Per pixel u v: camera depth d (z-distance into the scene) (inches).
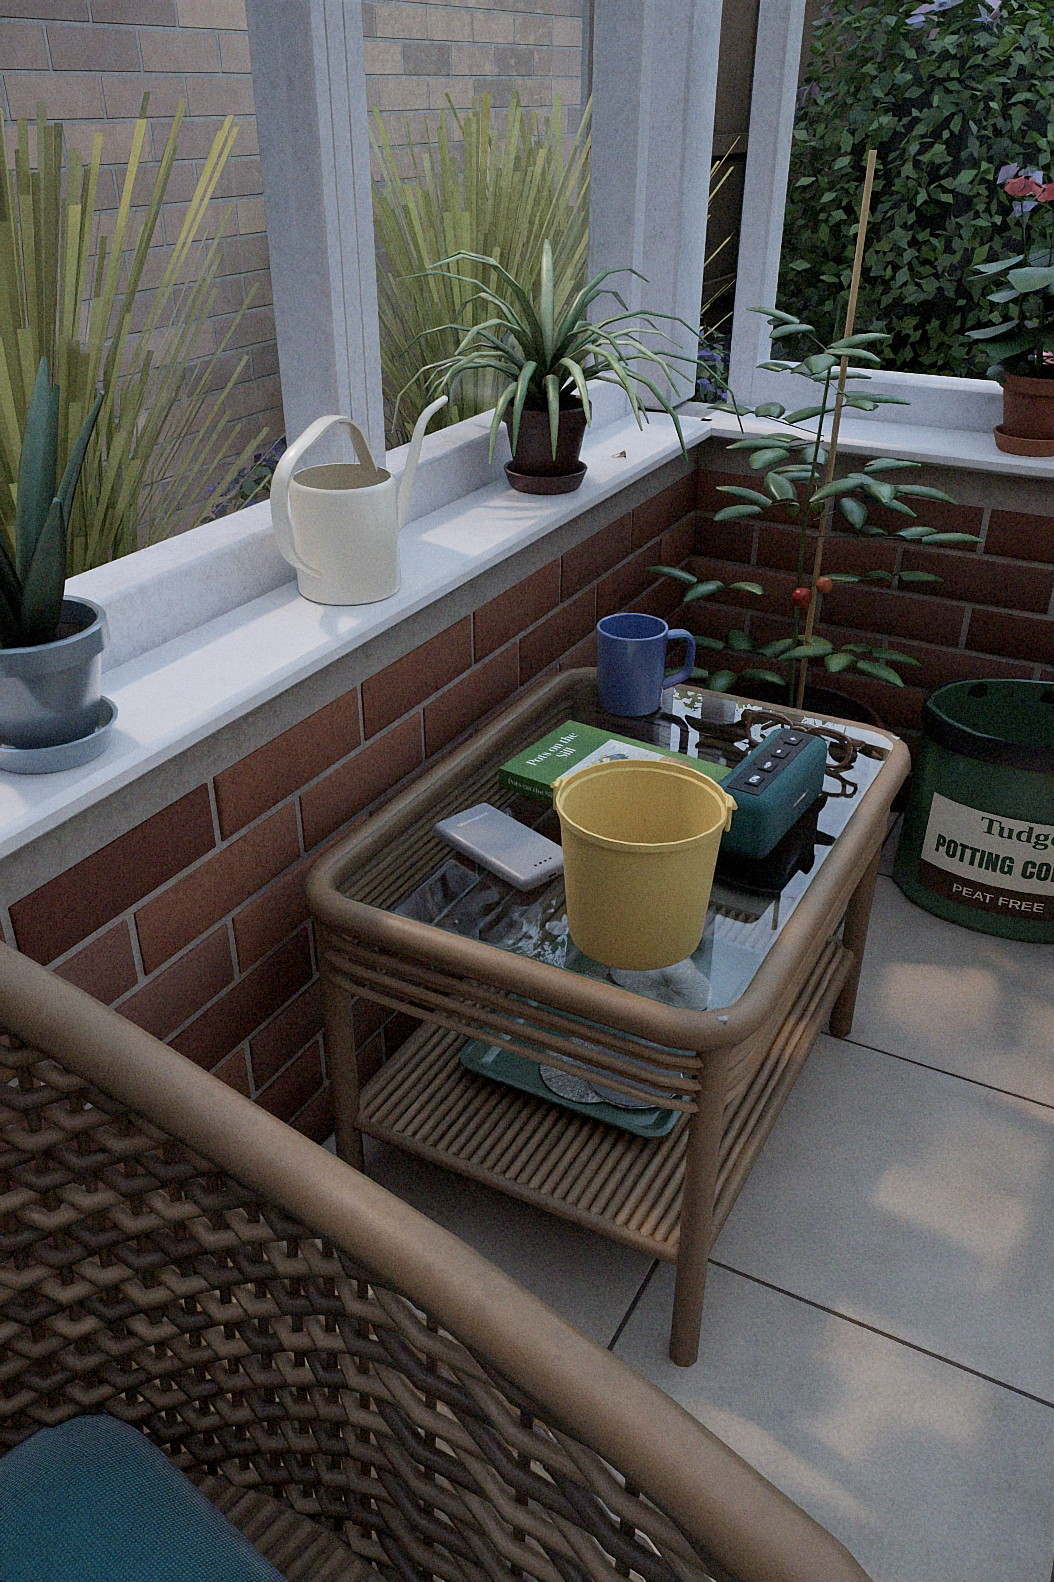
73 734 36.85
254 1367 25.77
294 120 46.61
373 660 50.37
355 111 48.06
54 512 31.29
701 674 69.35
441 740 56.58
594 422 73.33
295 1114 53.43
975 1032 62.64
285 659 44.14
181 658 44.17
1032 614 72.07
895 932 69.95
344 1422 24.99
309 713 47.31
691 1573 18.97
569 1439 20.28
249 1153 22.67
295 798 47.83
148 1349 26.77
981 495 70.57
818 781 48.72
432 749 56.04
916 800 70.50
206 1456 27.26
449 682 56.14
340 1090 49.06
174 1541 23.93
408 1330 22.03
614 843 37.54
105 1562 23.30
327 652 45.37
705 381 145.13
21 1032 22.44
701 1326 47.82
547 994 40.01
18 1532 23.82
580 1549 20.74
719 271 215.60
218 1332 25.88
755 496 63.22
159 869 41.53
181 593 45.88
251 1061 49.44
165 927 42.53
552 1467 20.59
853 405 56.33
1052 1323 48.08
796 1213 52.58
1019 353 66.10
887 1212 52.67
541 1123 50.03
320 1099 54.63
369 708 50.59
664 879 38.25
